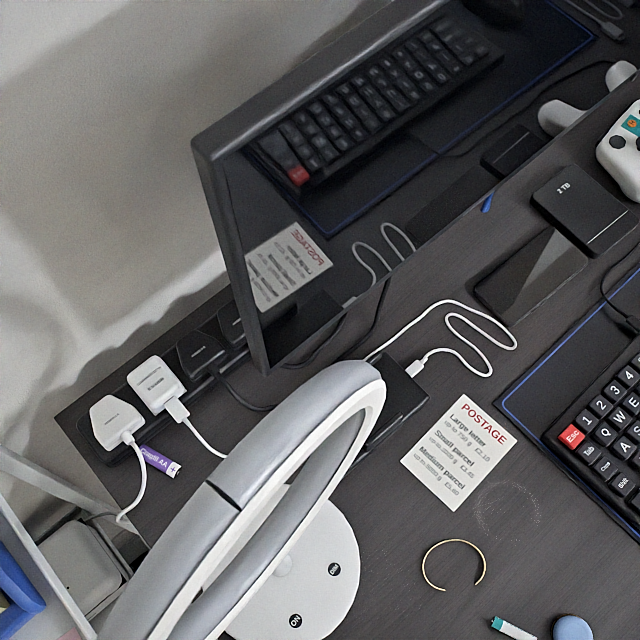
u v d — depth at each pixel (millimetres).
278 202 406
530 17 461
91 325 736
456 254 850
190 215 716
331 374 386
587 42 571
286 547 542
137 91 542
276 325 546
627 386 750
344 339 808
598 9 535
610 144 864
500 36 451
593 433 730
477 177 626
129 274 717
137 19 493
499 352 799
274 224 422
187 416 730
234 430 768
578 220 849
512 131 601
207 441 763
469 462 748
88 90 508
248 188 372
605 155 869
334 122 385
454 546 716
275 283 486
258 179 373
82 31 468
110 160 576
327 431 367
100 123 539
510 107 556
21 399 746
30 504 953
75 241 620
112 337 784
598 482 719
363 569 709
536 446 756
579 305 821
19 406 753
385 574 706
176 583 322
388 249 599
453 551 714
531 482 740
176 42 533
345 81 362
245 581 525
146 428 743
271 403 779
